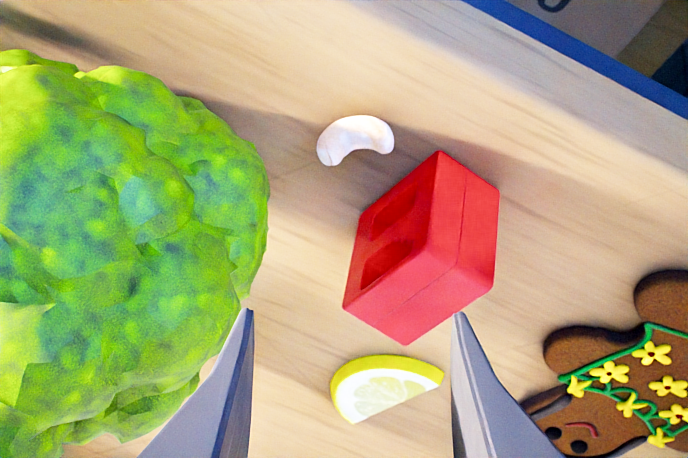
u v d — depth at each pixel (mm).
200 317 302
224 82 362
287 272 431
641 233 383
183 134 331
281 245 420
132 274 296
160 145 321
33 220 283
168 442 205
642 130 362
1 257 280
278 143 379
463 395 231
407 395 472
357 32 338
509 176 373
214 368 227
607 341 421
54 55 365
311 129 372
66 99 308
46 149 289
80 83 320
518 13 432
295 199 399
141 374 299
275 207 404
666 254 389
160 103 325
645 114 369
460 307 353
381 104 358
